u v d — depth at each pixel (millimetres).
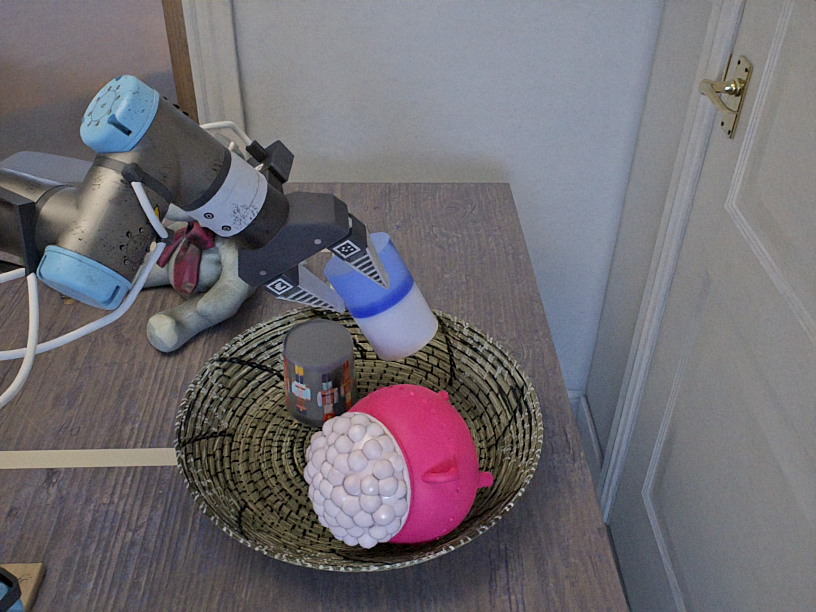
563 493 859
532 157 1572
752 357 1071
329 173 1585
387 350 835
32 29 4185
